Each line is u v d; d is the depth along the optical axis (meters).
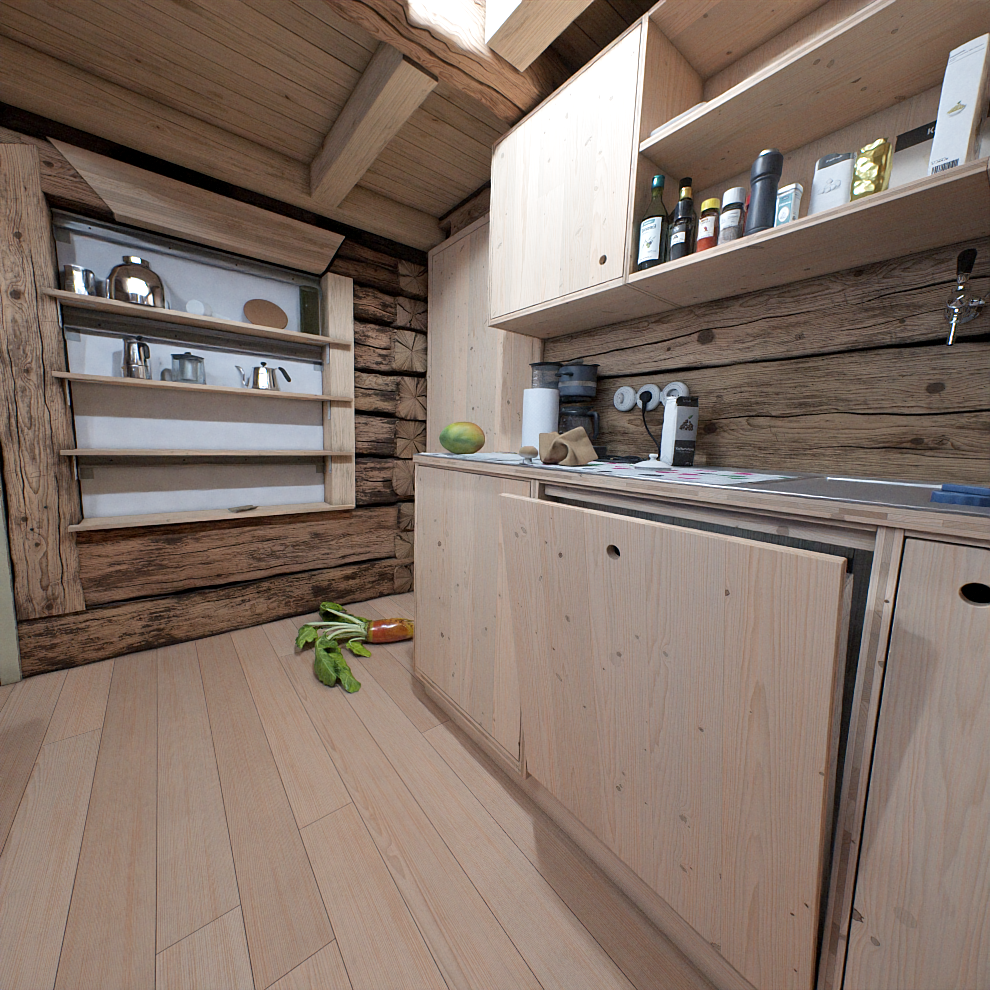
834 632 0.480
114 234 1.746
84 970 0.783
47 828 1.047
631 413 1.480
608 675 0.778
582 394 1.465
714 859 0.686
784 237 0.858
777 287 1.117
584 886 0.941
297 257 2.033
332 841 1.024
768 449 1.153
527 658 0.973
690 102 1.195
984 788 0.477
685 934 0.822
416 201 2.211
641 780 0.774
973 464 0.870
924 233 0.834
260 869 0.957
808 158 1.045
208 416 2.009
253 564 2.076
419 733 1.394
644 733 0.741
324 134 1.750
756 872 0.631
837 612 0.474
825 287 1.041
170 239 1.827
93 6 1.273
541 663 0.935
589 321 1.489
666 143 1.050
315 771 1.229
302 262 2.049
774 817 0.589
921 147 0.844
